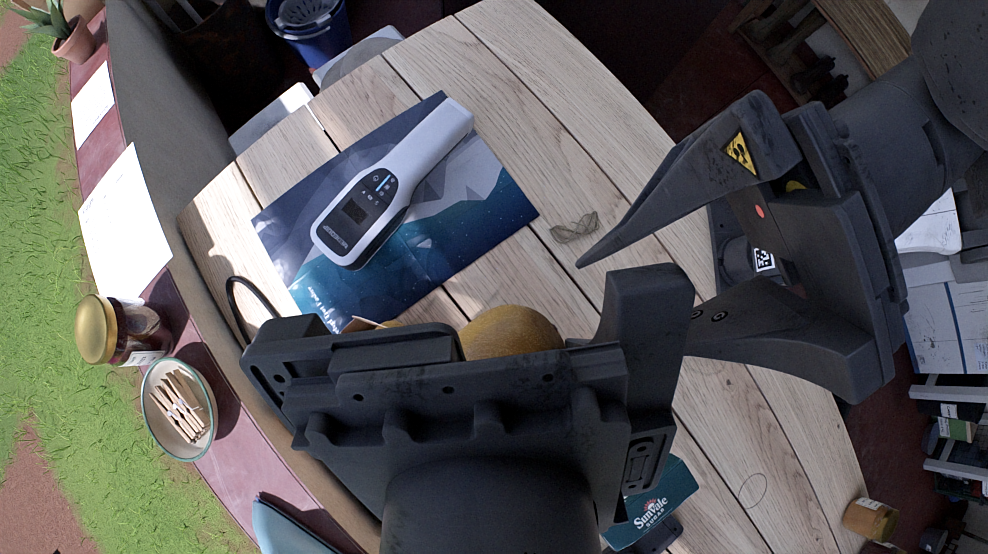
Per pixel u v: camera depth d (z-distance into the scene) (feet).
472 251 1.531
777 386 1.609
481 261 1.535
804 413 1.612
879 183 0.286
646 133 1.682
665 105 4.615
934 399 4.001
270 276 1.441
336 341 0.295
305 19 3.690
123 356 0.870
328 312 1.446
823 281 0.342
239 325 1.381
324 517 1.143
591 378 0.264
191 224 1.421
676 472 0.936
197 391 1.123
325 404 0.275
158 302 1.160
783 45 4.603
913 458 4.565
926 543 4.161
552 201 1.593
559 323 1.537
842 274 0.288
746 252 1.422
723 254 1.583
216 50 2.888
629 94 1.701
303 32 3.355
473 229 1.541
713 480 1.523
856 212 0.248
